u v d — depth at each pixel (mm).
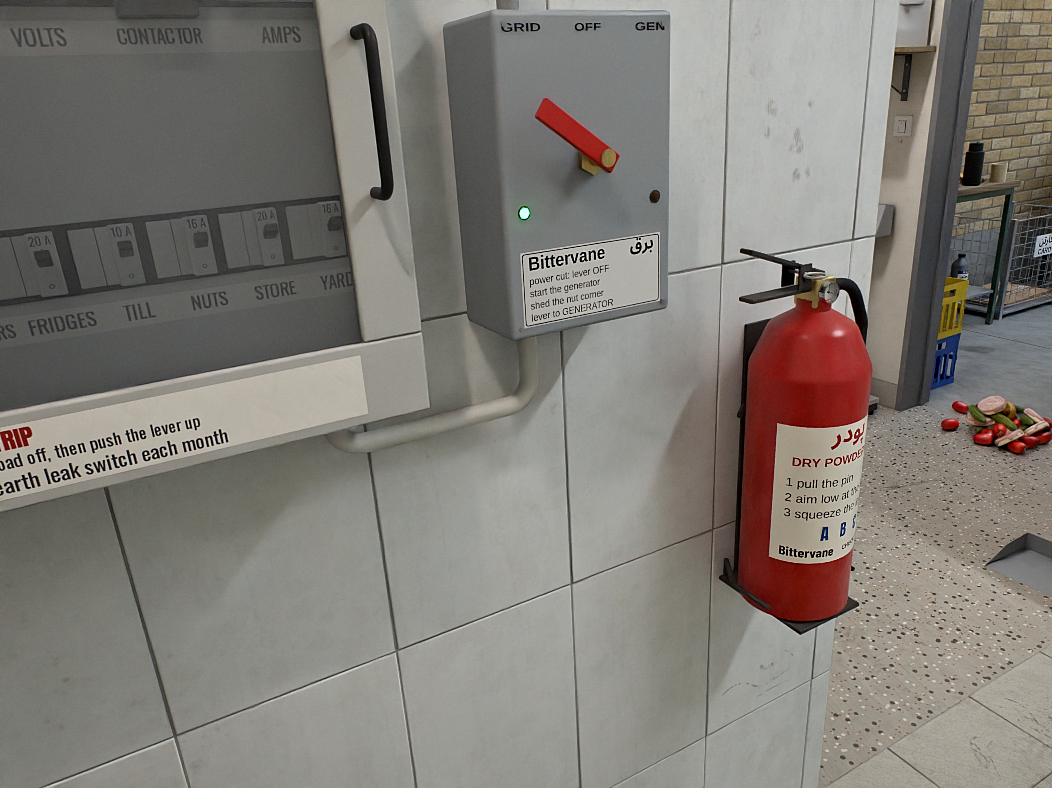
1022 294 4903
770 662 1342
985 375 3955
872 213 1140
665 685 1219
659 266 834
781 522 1039
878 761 1737
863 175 1108
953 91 3127
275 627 854
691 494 1122
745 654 1299
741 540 1125
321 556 857
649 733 1233
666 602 1164
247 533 807
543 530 1004
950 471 3006
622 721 1192
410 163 780
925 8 3010
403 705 976
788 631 1342
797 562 1050
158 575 774
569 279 782
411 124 769
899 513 2733
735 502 1175
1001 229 4568
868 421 3495
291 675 881
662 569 1138
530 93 704
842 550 1053
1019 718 1831
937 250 3372
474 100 726
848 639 2126
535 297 768
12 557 703
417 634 952
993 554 2466
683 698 1251
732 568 1217
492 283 779
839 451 990
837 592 1077
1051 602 2226
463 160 775
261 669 860
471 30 701
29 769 766
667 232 827
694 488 1122
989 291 4672
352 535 868
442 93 775
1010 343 4407
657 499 1091
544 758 1130
